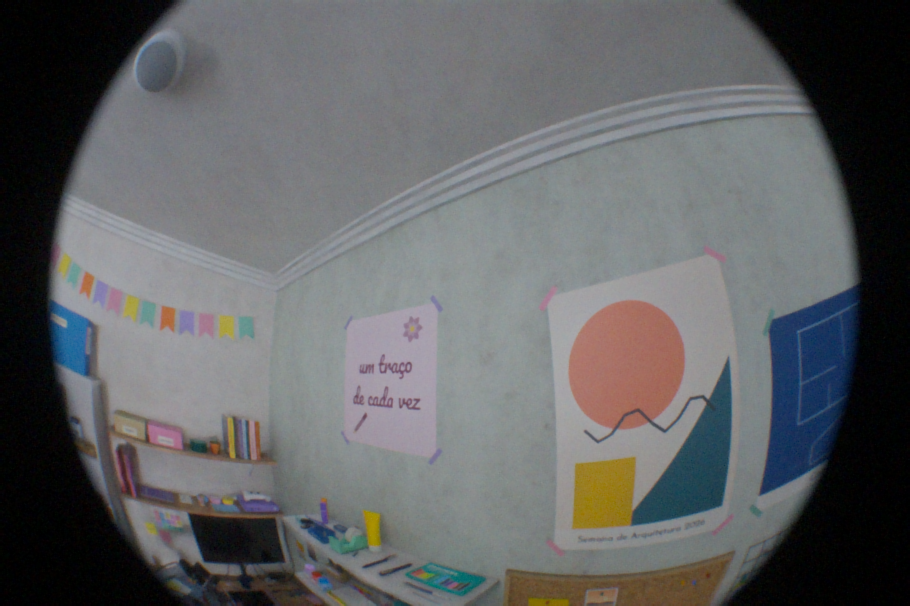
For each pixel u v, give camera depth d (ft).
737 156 1.451
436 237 3.172
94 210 1.824
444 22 1.446
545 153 2.555
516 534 1.927
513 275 2.553
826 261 0.780
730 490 1.052
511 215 2.697
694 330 1.598
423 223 3.341
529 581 1.665
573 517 1.730
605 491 1.669
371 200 3.470
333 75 1.793
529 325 2.369
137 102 1.014
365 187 3.231
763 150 1.245
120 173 1.682
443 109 2.270
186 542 2.161
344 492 3.157
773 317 1.178
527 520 1.923
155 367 3.063
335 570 2.637
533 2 1.227
